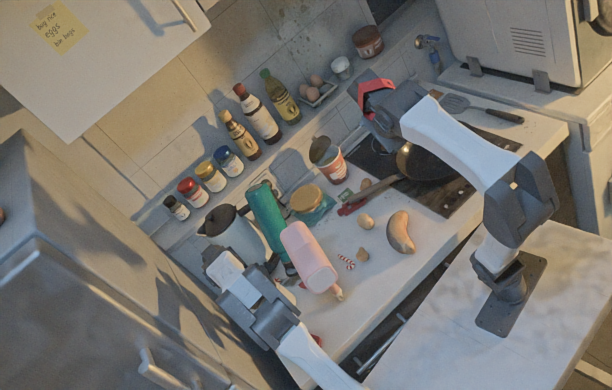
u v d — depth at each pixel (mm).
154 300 908
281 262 1360
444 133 697
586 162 1369
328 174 1489
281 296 809
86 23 930
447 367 957
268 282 813
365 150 1569
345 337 1149
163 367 821
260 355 1393
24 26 881
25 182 827
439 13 1515
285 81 1557
